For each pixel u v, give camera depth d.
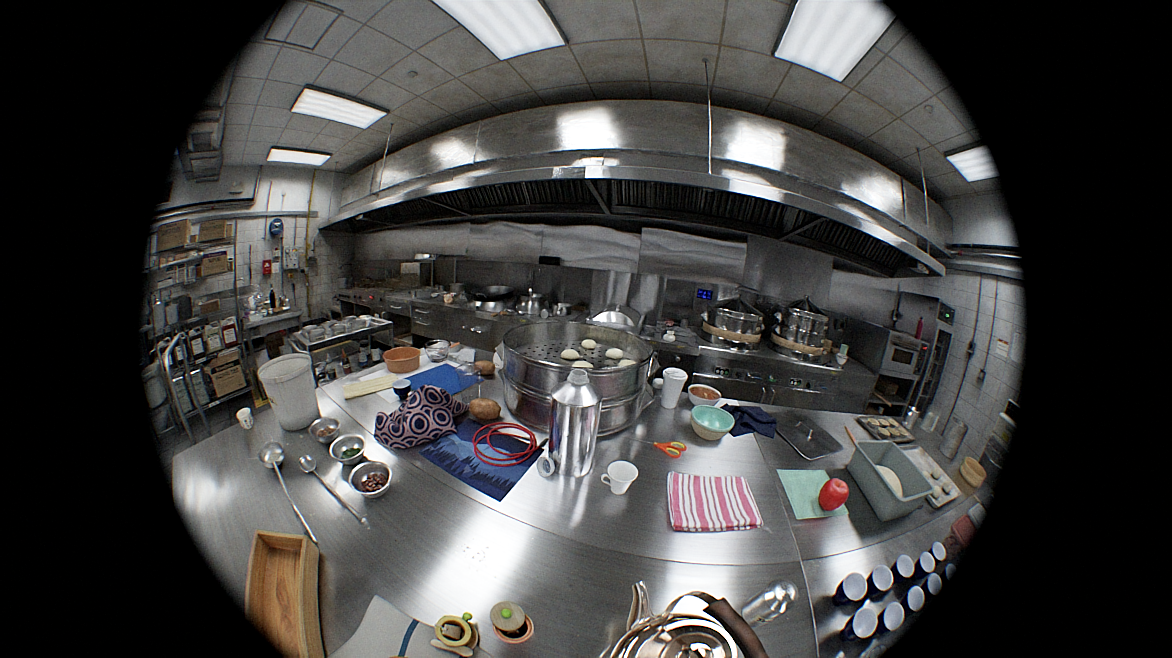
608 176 1.673
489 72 1.596
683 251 2.535
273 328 1.399
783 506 0.435
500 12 0.815
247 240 1.716
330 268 3.738
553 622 0.229
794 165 1.500
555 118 2.022
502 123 2.175
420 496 0.428
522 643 0.183
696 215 2.299
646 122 1.814
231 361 0.891
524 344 1.062
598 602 0.271
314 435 0.440
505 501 0.475
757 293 2.355
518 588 0.284
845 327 2.070
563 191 2.547
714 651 0.099
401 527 0.336
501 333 2.275
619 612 0.251
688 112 1.678
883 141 0.905
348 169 3.232
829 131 1.354
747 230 2.205
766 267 2.291
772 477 0.544
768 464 0.600
